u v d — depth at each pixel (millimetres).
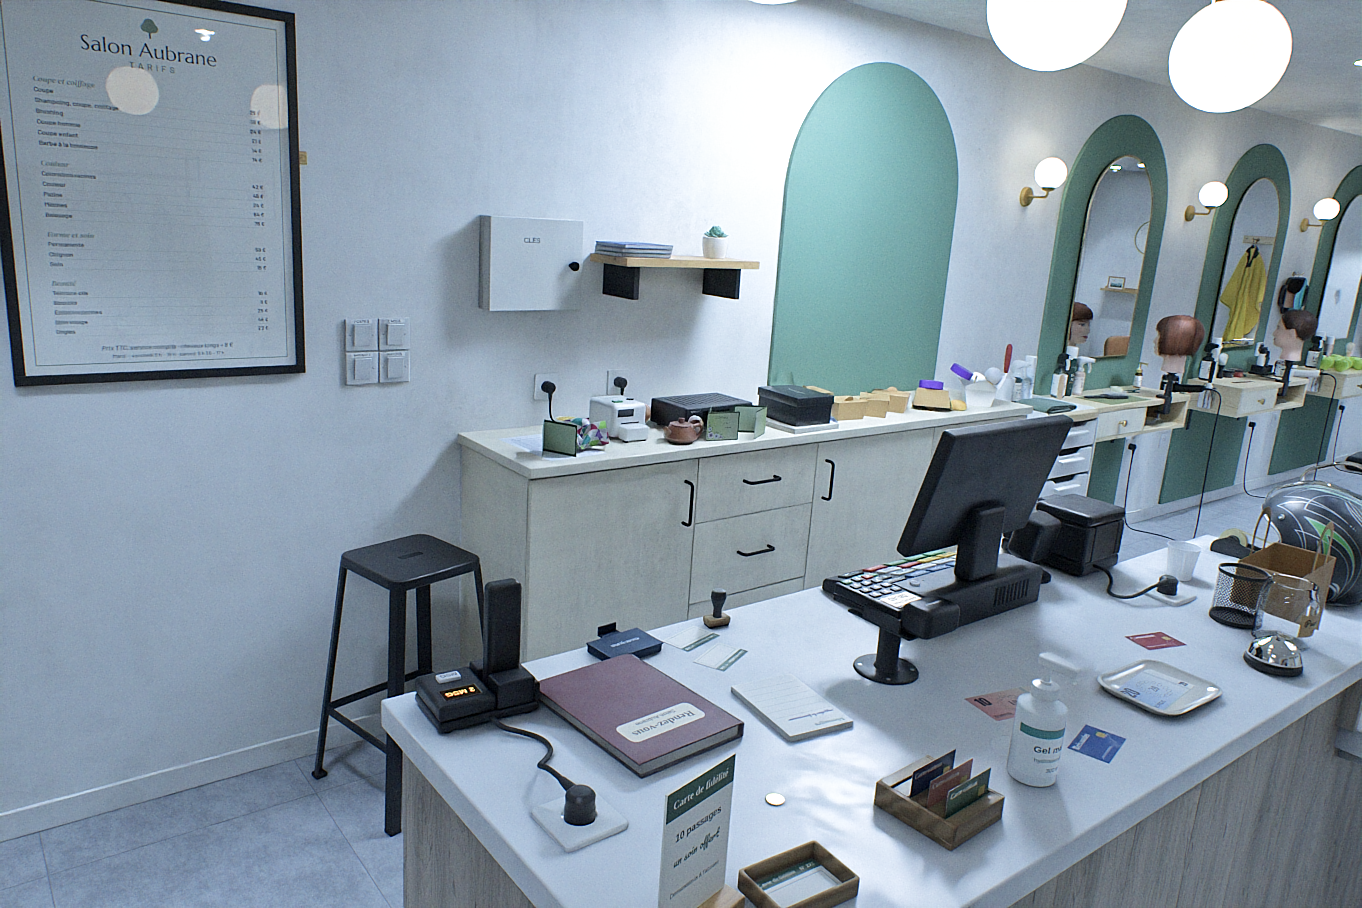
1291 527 2344
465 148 2645
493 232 2675
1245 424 6156
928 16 3507
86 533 2296
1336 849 1953
